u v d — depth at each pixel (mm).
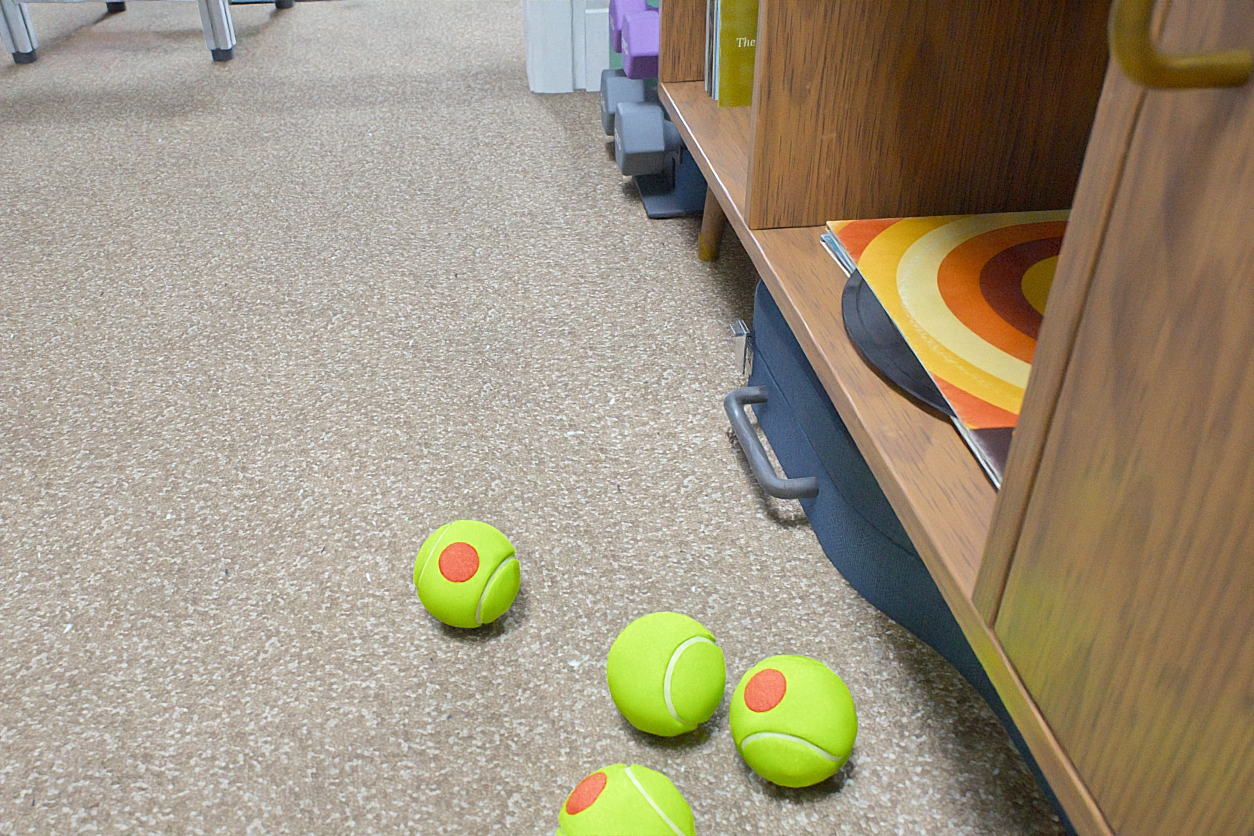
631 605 665
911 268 660
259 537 730
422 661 629
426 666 625
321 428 844
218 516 751
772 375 787
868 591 657
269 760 570
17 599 683
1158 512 297
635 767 490
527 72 1679
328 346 957
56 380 917
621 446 812
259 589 685
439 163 1358
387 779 558
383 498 764
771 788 548
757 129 702
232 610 670
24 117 1570
